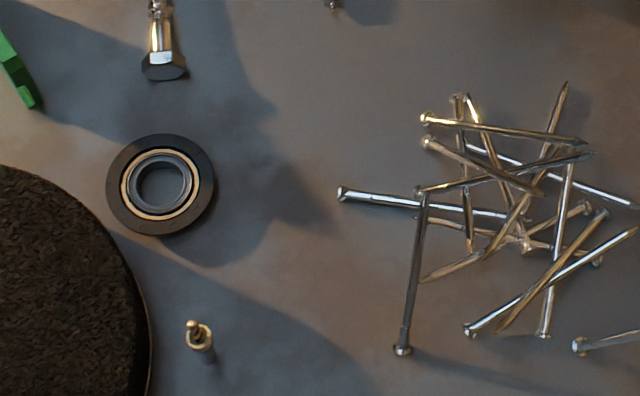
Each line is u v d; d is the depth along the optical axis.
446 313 0.449
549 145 0.476
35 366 0.401
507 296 0.453
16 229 0.421
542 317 0.445
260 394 0.432
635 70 0.496
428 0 0.503
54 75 0.478
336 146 0.473
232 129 0.473
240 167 0.467
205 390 0.431
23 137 0.466
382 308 0.448
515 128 0.453
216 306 0.444
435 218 0.442
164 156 0.459
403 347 0.438
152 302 0.443
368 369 0.439
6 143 0.465
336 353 0.440
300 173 0.468
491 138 0.479
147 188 0.461
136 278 0.446
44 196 0.426
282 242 0.456
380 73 0.488
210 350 0.420
